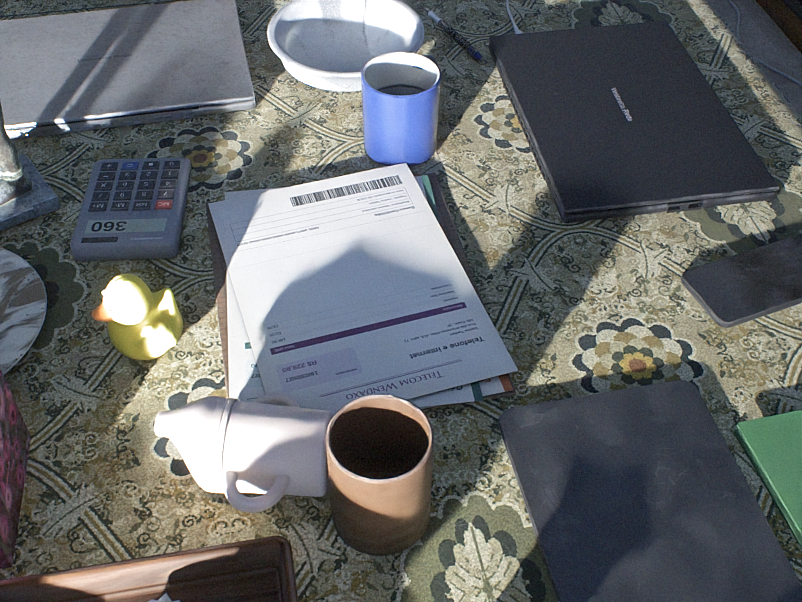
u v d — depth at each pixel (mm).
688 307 906
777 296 903
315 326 875
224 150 1064
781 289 909
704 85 1115
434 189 1014
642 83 1118
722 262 933
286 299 897
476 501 762
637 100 1095
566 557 720
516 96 1100
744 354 867
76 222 959
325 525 747
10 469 740
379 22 1178
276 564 713
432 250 942
